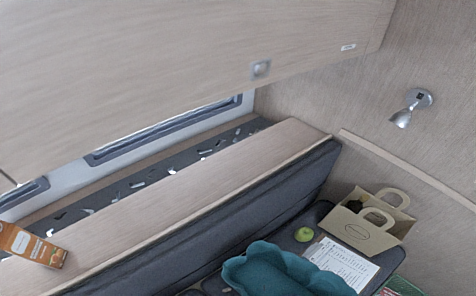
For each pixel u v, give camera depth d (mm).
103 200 779
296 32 342
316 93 852
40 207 733
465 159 587
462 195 646
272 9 279
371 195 919
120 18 181
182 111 321
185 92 300
